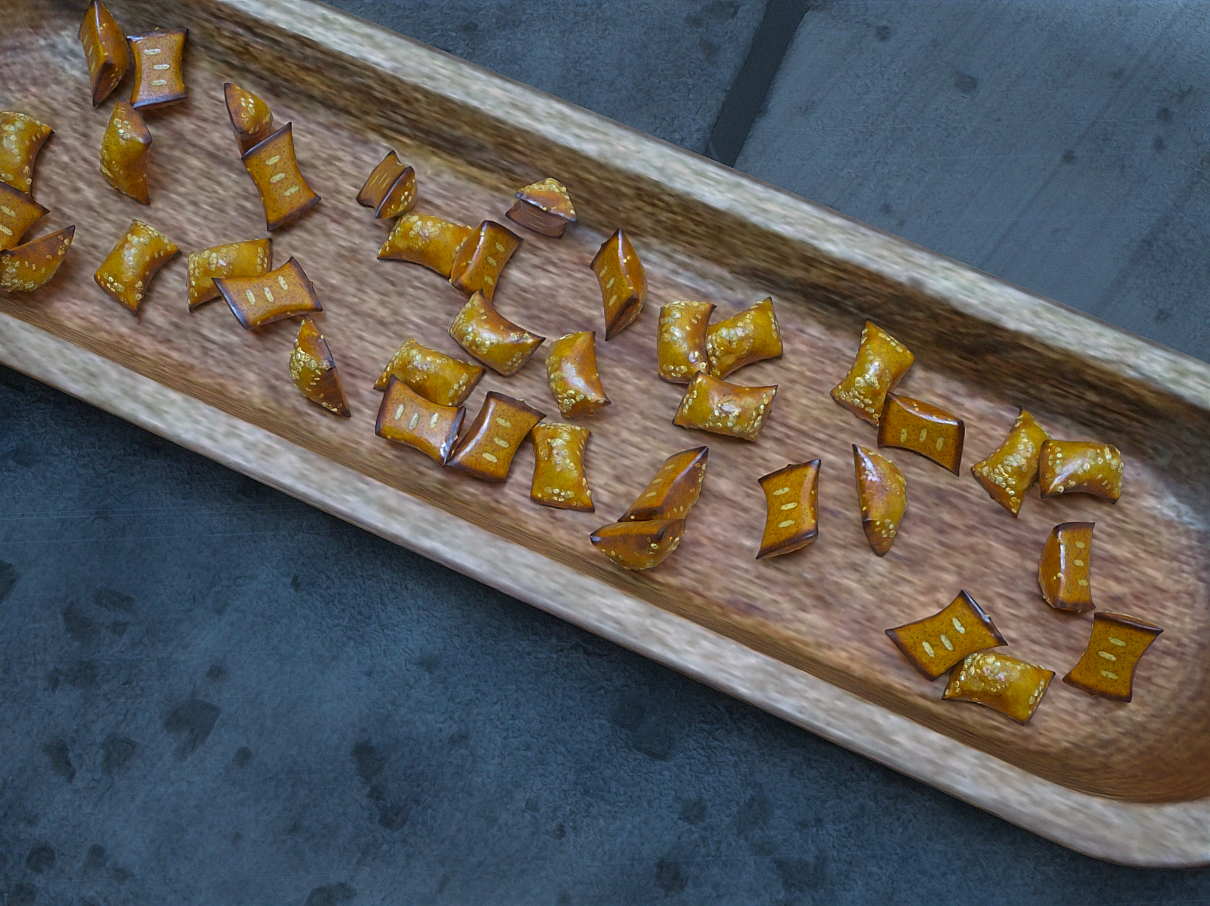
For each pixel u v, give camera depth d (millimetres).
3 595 585
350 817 560
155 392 552
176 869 554
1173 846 504
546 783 563
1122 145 643
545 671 576
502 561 534
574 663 577
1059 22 661
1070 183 637
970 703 544
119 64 606
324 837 557
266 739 568
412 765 565
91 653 578
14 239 589
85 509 595
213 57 618
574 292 592
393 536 536
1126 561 560
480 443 559
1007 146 643
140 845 556
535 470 563
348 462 553
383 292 592
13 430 605
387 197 581
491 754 567
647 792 562
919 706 541
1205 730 533
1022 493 561
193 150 611
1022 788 510
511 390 580
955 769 512
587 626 527
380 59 594
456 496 566
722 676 521
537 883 552
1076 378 563
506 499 567
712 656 523
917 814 560
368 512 539
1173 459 565
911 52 656
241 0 602
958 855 555
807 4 666
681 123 646
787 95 650
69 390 553
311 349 557
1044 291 622
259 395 579
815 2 664
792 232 572
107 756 566
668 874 553
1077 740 539
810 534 545
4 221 587
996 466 560
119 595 585
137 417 550
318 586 586
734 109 650
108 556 590
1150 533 563
